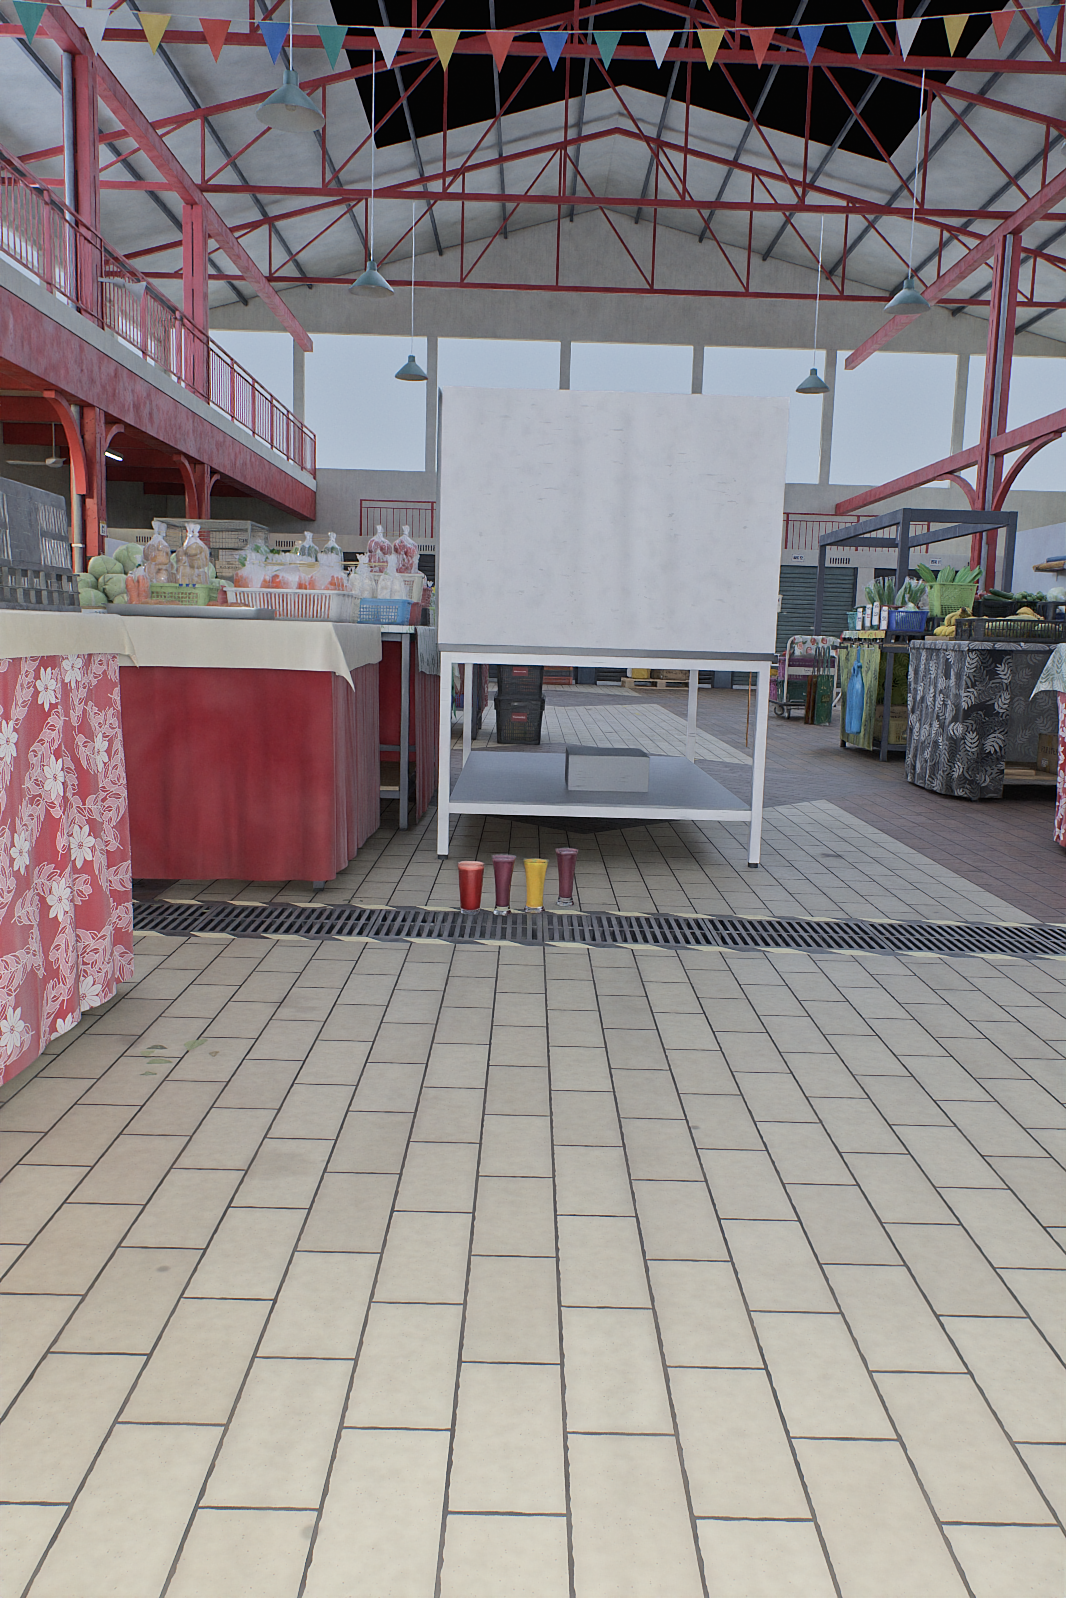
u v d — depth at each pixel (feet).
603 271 89.211
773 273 89.319
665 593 14.469
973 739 21.767
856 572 67.931
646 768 16.119
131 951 9.160
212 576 21.018
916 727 24.136
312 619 14.157
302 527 91.671
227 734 12.670
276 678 12.567
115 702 8.827
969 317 89.864
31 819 7.427
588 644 14.591
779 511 14.361
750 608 14.545
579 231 88.801
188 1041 8.198
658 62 31.057
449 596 14.475
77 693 8.154
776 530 14.398
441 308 89.496
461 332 89.748
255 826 12.705
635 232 88.840
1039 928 12.266
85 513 45.876
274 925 11.450
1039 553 63.243
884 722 28.905
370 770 15.872
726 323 89.796
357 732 14.650
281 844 12.757
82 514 45.877
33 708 7.436
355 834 14.034
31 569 7.751
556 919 12.029
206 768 12.684
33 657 7.411
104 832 8.746
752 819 14.961
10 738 7.100
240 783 12.708
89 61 43.781
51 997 7.774
